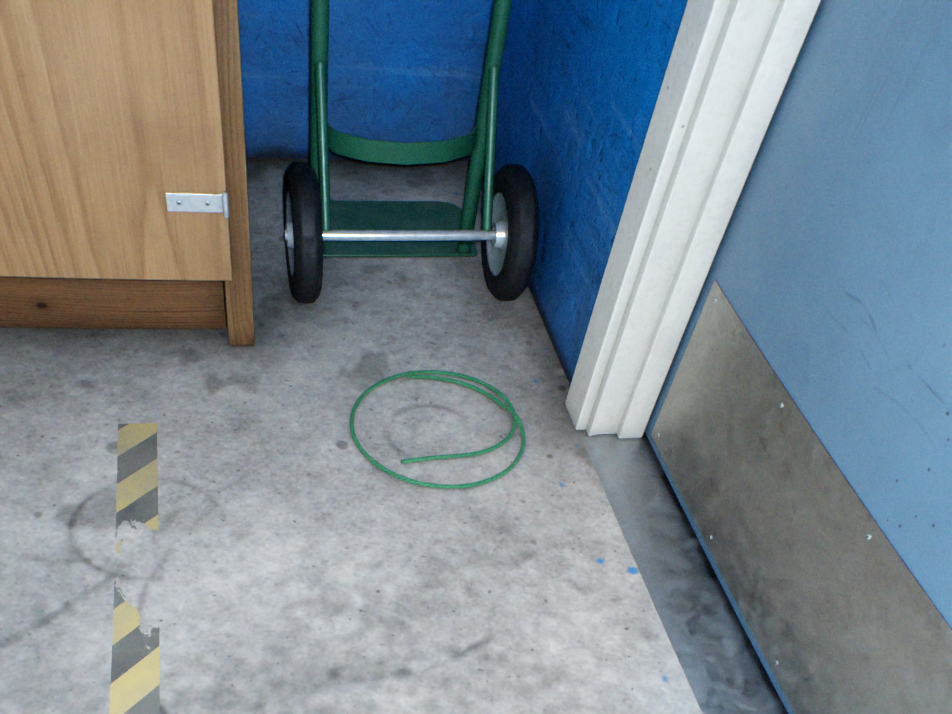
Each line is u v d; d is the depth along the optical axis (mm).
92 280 1423
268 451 1341
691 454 1282
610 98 1296
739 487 1170
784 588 1092
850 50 960
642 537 1285
